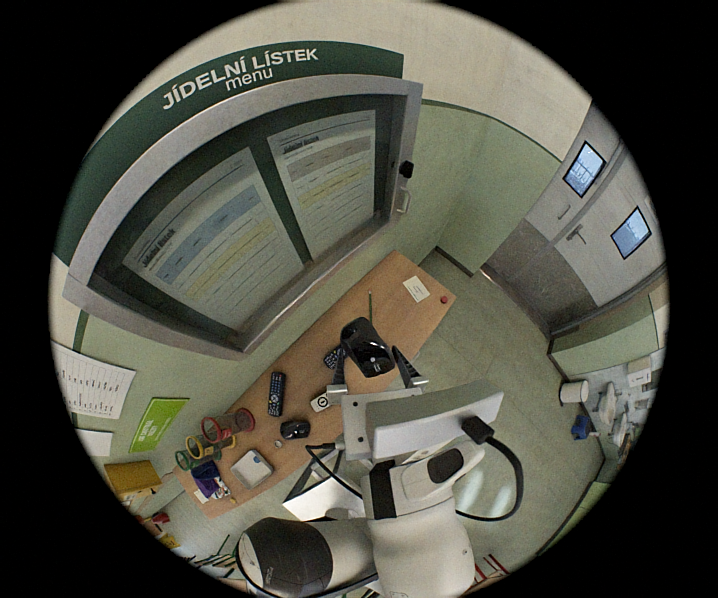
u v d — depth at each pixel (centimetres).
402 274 73.7
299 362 60.4
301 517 42.0
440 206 90.8
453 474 8.3
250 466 42.6
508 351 132.8
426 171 49.8
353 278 67.5
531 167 53.8
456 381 126.6
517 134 44.9
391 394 21.1
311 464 89.4
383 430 6.9
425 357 135.9
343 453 77.0
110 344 8.2
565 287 98.2
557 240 84.7
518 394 115.2
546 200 74.3
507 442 97.4
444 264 170.5
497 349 134.6
